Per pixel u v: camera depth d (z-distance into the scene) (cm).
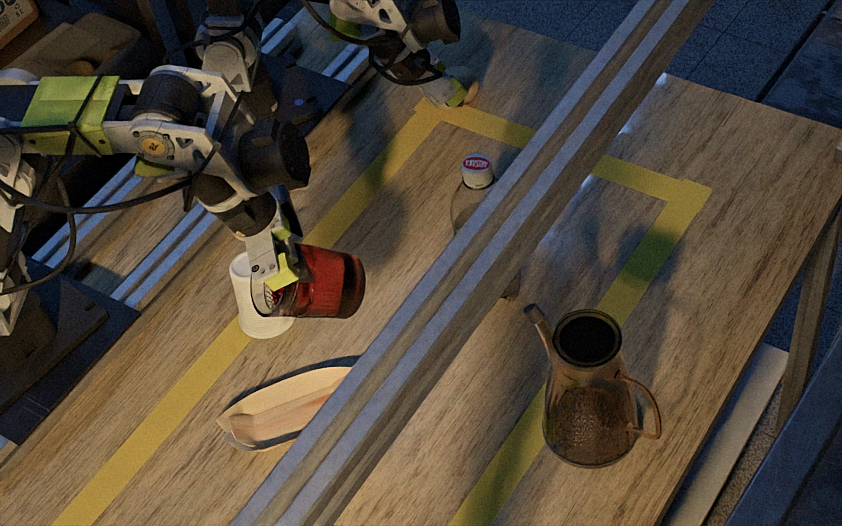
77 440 140.5
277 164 112.1
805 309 181.2
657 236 150.1
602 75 73.0
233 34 150.2
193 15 262.4
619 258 148.6
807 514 110.2
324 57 178.2
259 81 159.4
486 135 164.4
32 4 274.8
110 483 136.3
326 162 164.5
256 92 159.8
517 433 134.7
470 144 163.7
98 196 159.5
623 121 73.4
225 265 154.9
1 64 269.3
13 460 138.3
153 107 108.5
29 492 136.8
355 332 145.9
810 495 111.4
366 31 150.1
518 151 161.9
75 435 141.0
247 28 152.9
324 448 59.3
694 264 146.8
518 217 66.4
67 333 143.5
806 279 176.1
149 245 158.5
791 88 194.6
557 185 68.0
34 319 139.5
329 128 168.6
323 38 180.9
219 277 153.7
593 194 155.6
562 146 69.5
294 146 114.3
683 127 161.3
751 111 161.8
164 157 110.5
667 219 151.6
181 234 153.7
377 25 147.6
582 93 71.9
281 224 121.4
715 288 144.2
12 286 133.3
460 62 174.2
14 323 137.6
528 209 66.7
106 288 154.6
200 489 134.6
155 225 160.6
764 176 154.4
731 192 153.3
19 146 111.7
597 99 71.7
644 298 144.4
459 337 64.1
